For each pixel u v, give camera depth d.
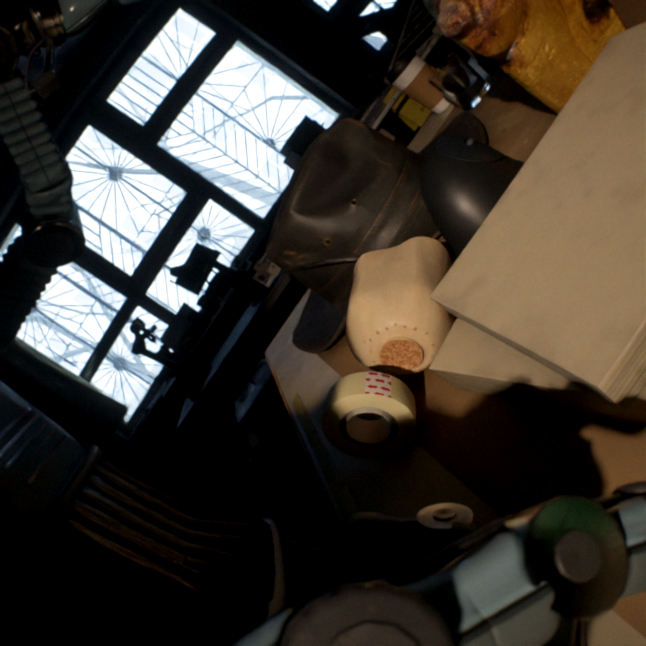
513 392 0.207
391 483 0.266
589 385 0.140
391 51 3.874
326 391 0.443
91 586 0.565
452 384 0.262
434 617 0.053
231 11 3.436
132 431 3.865
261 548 0.697
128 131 3.521
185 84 3.543
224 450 2.562
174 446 4.000
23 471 0.558
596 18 0.284
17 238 0.658
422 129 0.779
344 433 0.277
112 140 3.502
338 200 0.486
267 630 0.056
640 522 0.066
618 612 0.119
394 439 0.271
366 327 0.290
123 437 3.748
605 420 0.166
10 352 3.315
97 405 3.544
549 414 0.194
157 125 3.544
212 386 2.489
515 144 0.396
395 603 0.053
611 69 0.231
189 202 3.691
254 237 3.863
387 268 0.311
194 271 2.900
